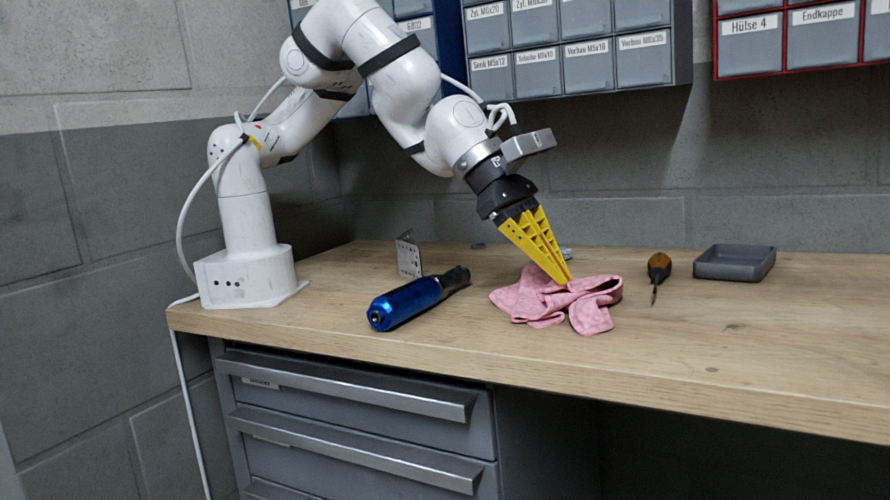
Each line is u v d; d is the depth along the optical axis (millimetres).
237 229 965
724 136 971
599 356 654
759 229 978
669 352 645
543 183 1152
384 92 831
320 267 1186
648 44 865
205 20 1096
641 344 673
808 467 1029
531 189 831
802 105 906
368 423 891
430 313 850
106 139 953
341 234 1419
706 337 673
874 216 894
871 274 817
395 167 1318
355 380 851
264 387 995
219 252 1043
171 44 1041
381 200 1363
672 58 853
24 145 857
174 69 1047
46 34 876
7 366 848
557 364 651
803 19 764
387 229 1372
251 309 959
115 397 978
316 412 946
